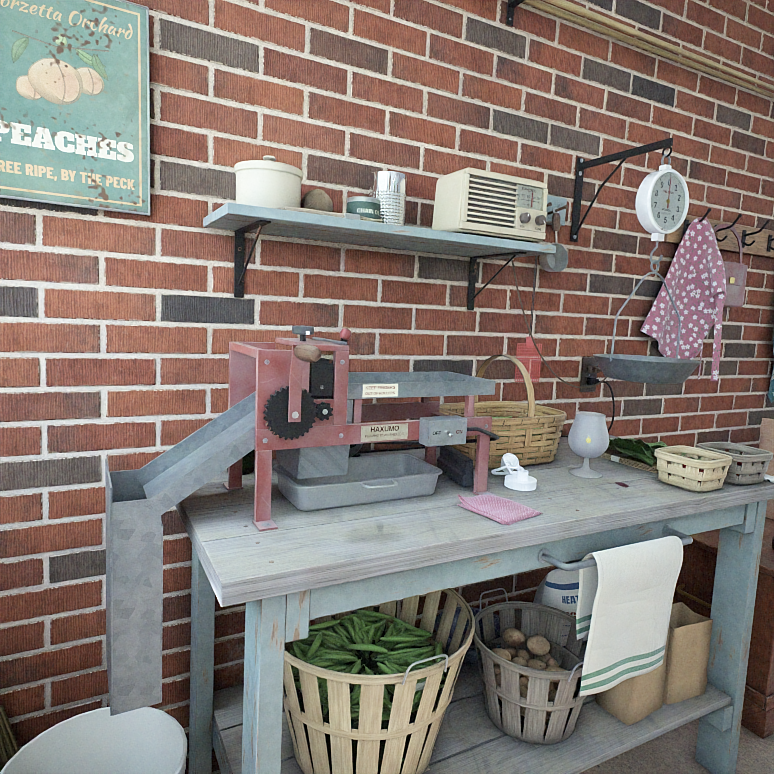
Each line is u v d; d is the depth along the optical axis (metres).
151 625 0.930
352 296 1.456
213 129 1.251
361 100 1.406
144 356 1.245
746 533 1.436
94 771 1.140
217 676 1.412
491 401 1.640
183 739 1.068
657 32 1.848
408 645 1.289
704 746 1.545
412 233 1.244
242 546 0.886
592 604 1.125
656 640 1.159
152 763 1.147
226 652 1.415
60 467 1.192
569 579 1.654
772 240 2.230
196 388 1.305
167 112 1.205
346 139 1.400
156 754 1.143
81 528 1.226
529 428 1.413
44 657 1.224
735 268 2.037
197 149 1.240
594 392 1.917
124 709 0.927
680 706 1.428
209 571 0.839
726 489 1.333
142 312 1.229
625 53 1.791
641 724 1.357
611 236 1.862
